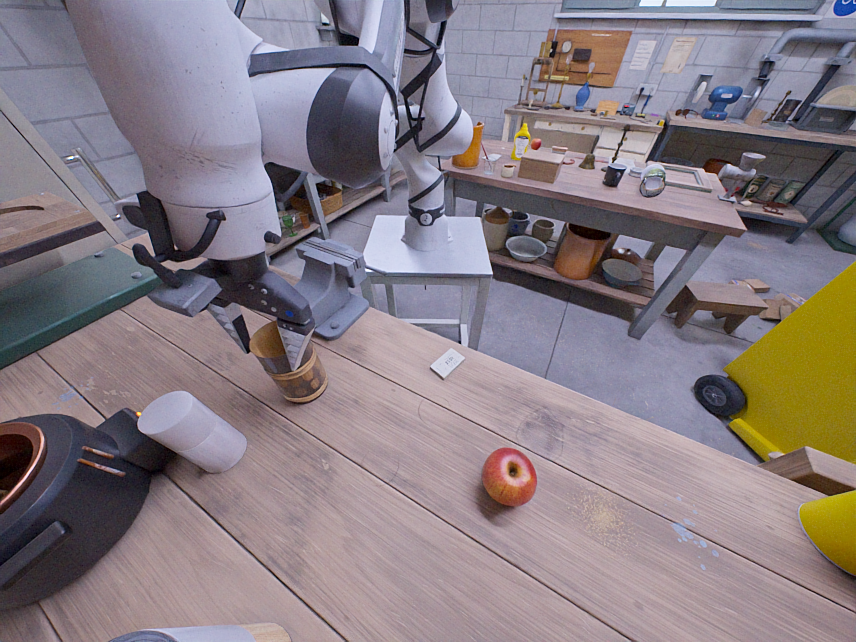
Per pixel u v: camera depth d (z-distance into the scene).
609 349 1.694
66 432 0.305
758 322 1.885
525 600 0.309
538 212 1.582
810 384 1.069
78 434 0.307
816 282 2.224
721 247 2.580
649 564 0.332
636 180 1.554
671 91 2.763
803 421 1.104
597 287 1.785
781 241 2.687
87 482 0.295
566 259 1.779
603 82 2.933
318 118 0.228
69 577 0.296
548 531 0.353
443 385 0.499
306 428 0.440
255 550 0.334
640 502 0.377
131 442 0.352
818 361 1.038
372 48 0.257
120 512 0.326
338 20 0.332
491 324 1.823
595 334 1.779
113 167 1.620
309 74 0.225
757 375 1.223
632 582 0.321
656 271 2.285
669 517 0.366
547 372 1.571
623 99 2.958
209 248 0.234
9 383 0.484
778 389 1.162
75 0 0.143
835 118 2.221
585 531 0.354
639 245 2.573
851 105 2.165
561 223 2.851
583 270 1.772
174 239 0.234
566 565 0.330
